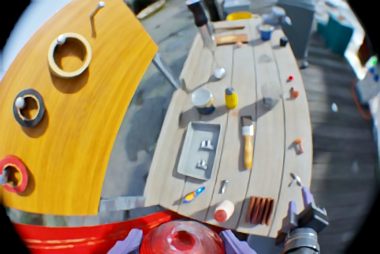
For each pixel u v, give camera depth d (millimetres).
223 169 444
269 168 377
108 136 272
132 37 286
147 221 406
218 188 423
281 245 138
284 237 141
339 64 917
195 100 503
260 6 2171
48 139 142
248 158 401
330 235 427
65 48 142
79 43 158
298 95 398
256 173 390
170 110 535
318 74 1075
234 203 379
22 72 76
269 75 505
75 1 111
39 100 110
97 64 219
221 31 789
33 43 77
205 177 452
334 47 915
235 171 423
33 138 113
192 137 543
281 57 509
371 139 462
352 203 421
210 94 484
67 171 175
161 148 490
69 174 178
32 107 108
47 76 125
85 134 217
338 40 766
